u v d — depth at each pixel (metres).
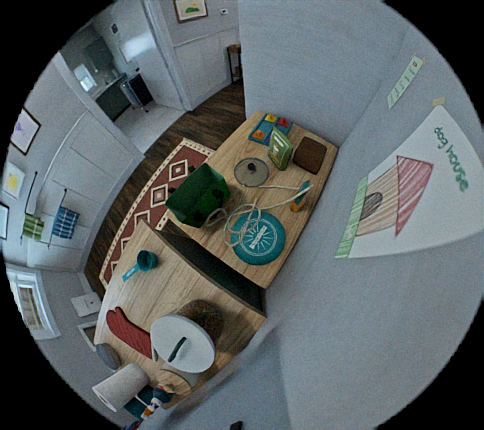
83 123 0.627
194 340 0.207
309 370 0.099
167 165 1.592
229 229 0.638
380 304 0.089
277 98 0.747
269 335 0.267
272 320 0.319
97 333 0.298
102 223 1.426
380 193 0.187
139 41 0.622
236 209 0.669
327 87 0.501
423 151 0.090
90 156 0.914
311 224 0.576
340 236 0.276
